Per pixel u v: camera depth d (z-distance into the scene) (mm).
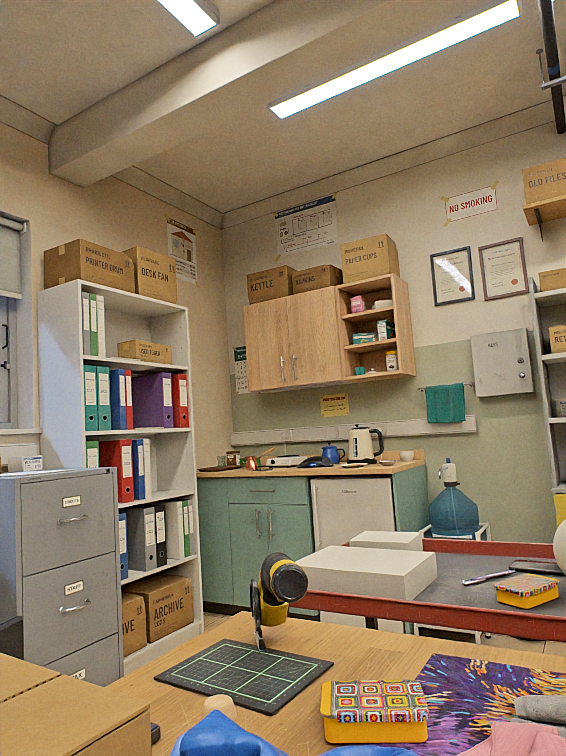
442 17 1924
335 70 2169
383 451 3330
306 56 2077
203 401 3730
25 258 2705
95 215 3073
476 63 2550
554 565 1046
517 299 2993
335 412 3550
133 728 341
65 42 2244
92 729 325
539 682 570
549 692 548
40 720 340
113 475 2212
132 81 2513
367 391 3440
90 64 2383
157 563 2758
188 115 2402
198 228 3902
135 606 2612
